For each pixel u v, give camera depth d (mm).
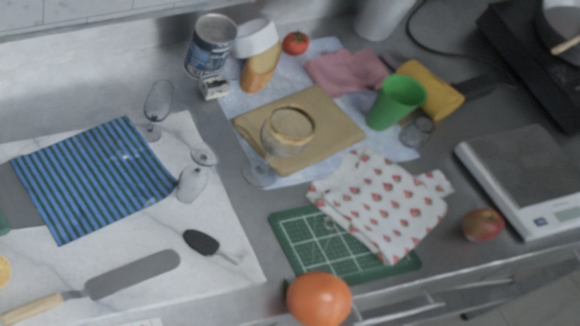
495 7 1300
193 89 1255
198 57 1217
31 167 1118
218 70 1244
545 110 1233
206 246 1024
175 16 1247
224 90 1211
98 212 1071
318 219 1093
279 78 1271
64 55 1269
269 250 1063
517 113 1228
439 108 1175
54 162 1126
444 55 1311
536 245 1072
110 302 985
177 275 1011
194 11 1248
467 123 1214
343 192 1111
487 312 1835
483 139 1146
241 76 1263
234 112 1222
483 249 1067
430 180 1139
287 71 1282
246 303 1011
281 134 986
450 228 1089
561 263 1570
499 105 1239
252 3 1270
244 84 1232
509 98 1249
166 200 1086
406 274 1041
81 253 1030
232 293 1020
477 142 1142
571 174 1106
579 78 1196
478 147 1136
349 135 1163
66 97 1241
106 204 1080
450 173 1151
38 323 965
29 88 1252
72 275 1009
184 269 1016
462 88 1200
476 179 1135
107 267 1017
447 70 1288
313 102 1210
